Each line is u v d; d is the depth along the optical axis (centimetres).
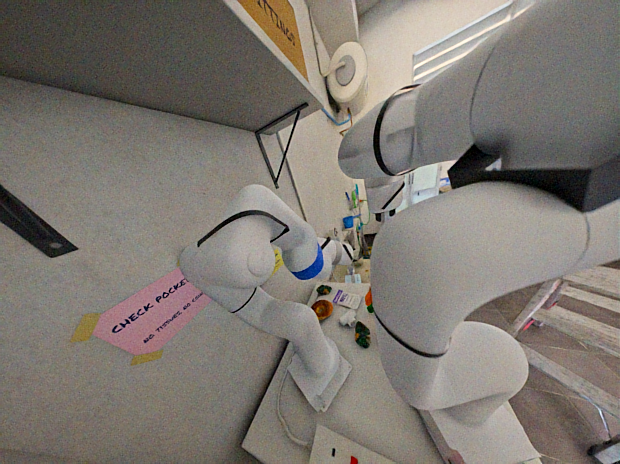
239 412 38.7
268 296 36.5
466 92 10.0
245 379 40.9
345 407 35.3
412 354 11.2
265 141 54.7
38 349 16.9
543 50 6.9
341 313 58.8
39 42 14.5
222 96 29.1
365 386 37.7
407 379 13.6
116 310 21.9
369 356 43.2
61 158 18.9
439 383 16.0
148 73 20.5
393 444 28.9
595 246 7.0
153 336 25.2
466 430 23.9
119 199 22.9
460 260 7.2
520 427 22.8
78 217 19.7
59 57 16.0
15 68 15.8
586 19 5.9
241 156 44.4
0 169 15.8
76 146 19.9
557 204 6.9
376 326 15.7
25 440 16.0
